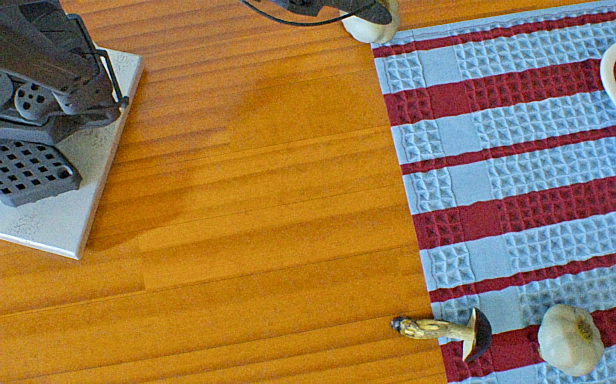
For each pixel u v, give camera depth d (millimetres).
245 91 703
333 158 685
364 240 665
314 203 674
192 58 713
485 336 606
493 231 662
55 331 647
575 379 627
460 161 680
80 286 658
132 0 730
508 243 659
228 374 636
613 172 674
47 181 645
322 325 646
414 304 649
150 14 726
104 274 660
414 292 652
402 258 660
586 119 687
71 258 664
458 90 697
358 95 700
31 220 655
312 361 638
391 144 687
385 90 698
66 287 658
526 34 711
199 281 657
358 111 696
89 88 578
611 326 638
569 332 598
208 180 681
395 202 673
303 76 706
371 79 704
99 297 655
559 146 681
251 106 699
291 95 701
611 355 631
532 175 675
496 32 712
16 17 502
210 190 679
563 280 649
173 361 640
